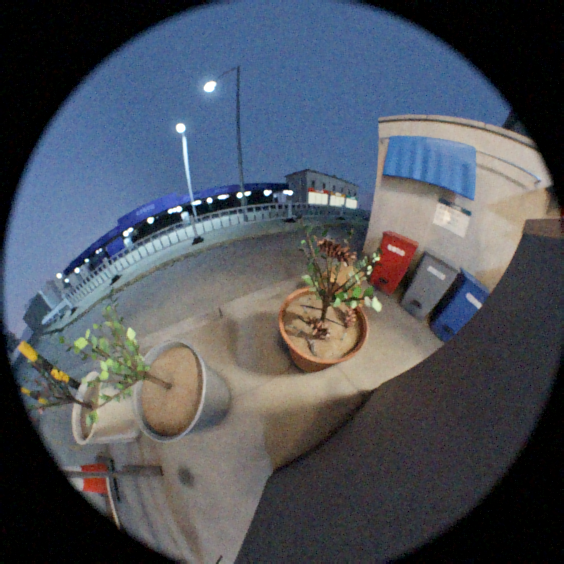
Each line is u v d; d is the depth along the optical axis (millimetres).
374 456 82
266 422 388
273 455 260
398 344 630
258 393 502
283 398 485
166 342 363
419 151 327
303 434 340
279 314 496
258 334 790
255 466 210
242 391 503
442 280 497
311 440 313
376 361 579
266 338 767
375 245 1316
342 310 551
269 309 967
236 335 779
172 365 320
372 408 283
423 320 733
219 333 783
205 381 278
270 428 366
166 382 248
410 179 605
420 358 498
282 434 343
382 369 530
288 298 580
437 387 99
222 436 304
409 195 702
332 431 335
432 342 550
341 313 537
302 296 637
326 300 424
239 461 219
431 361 182
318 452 221
